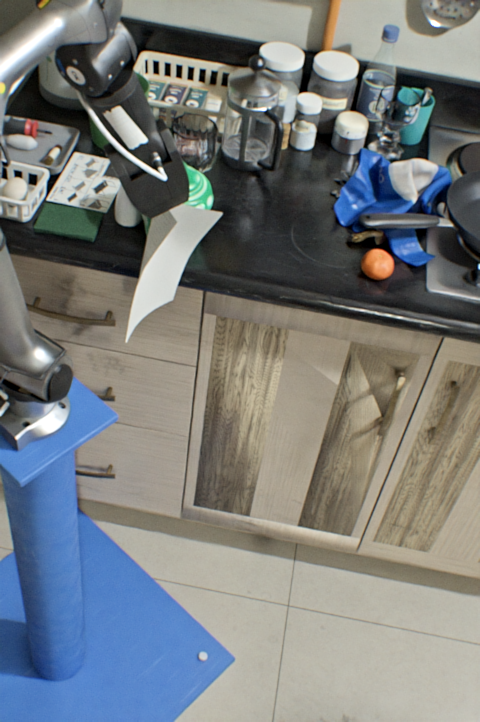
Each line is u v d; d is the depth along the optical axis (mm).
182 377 1585
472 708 1816
